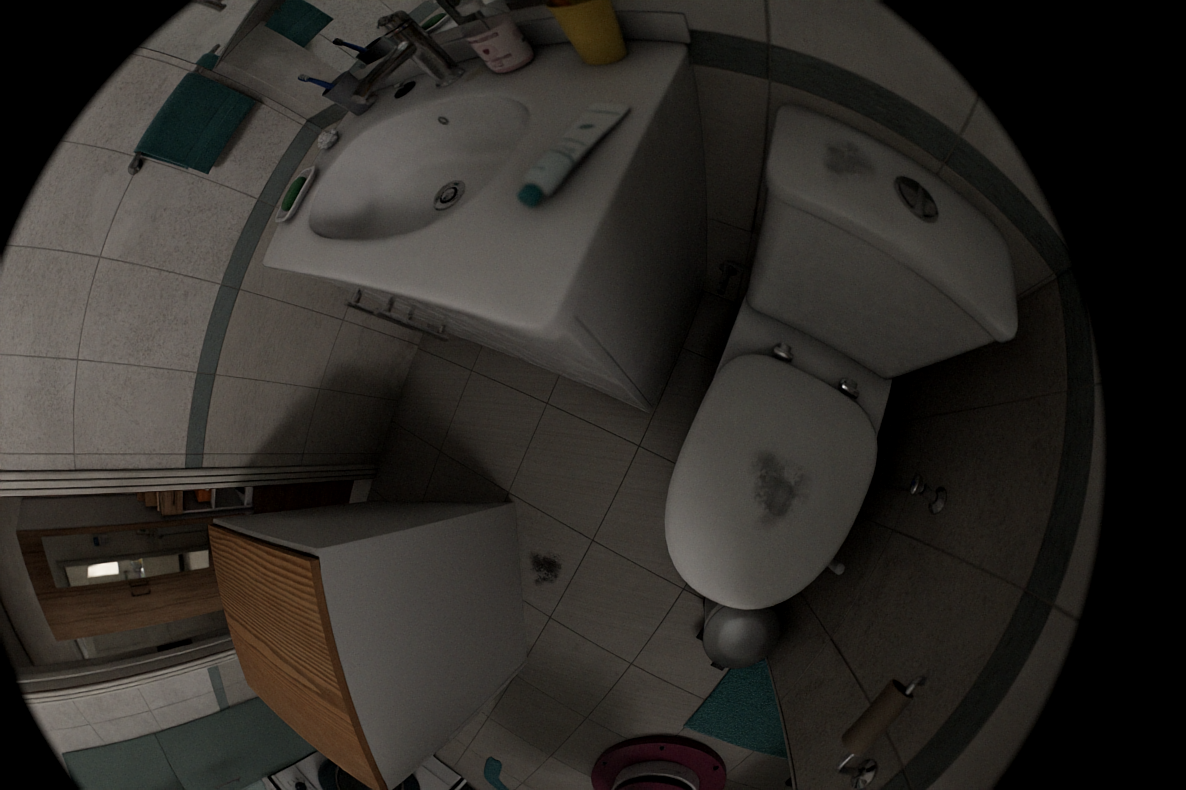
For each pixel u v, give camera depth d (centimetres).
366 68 34.6
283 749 100.4
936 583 26.4
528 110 27.9
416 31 21.5
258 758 86.5
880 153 16.2
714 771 84.8
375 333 119.6
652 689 101.9
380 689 59.3
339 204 50.2
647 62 21.5
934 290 18.7
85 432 36.8
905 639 27.7
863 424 45.0
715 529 56.4
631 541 106.9
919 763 10.2
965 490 25.9
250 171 50.7
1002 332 11.9
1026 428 12.8
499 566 109.7
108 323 35.6
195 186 39.9
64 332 23.0
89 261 22.8
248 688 113.3
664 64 20.8
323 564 53.9
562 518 116.1
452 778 132.5
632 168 24.4
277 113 44.7
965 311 16.0
